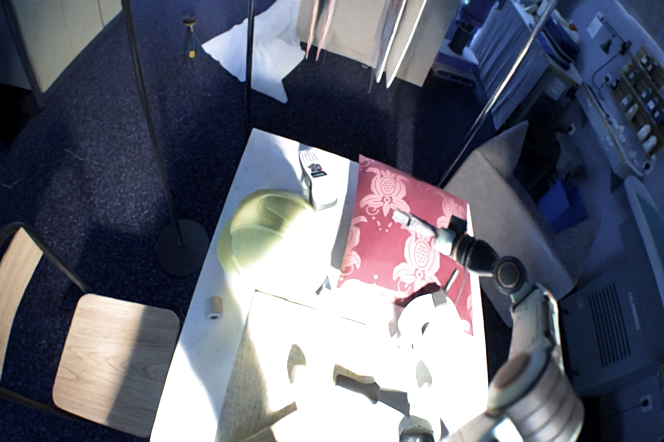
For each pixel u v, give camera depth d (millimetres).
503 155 1377
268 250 601
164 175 1102
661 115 1424
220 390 586
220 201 1696
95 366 792
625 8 1730
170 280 1423
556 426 174
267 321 676
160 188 1639
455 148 2479
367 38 2475
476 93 3081
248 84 1147
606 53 1875
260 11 2792
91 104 1794
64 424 1000
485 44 3278
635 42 1690
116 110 1819
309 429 591
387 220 769
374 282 706
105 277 1338
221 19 2581
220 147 1876
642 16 1548
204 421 551
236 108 2070
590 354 1499
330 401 627
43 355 1090
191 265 1471
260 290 705
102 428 1049
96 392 761
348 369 668
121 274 1368
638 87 1674
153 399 803
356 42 2518
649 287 1162
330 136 2157
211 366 603
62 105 1732
